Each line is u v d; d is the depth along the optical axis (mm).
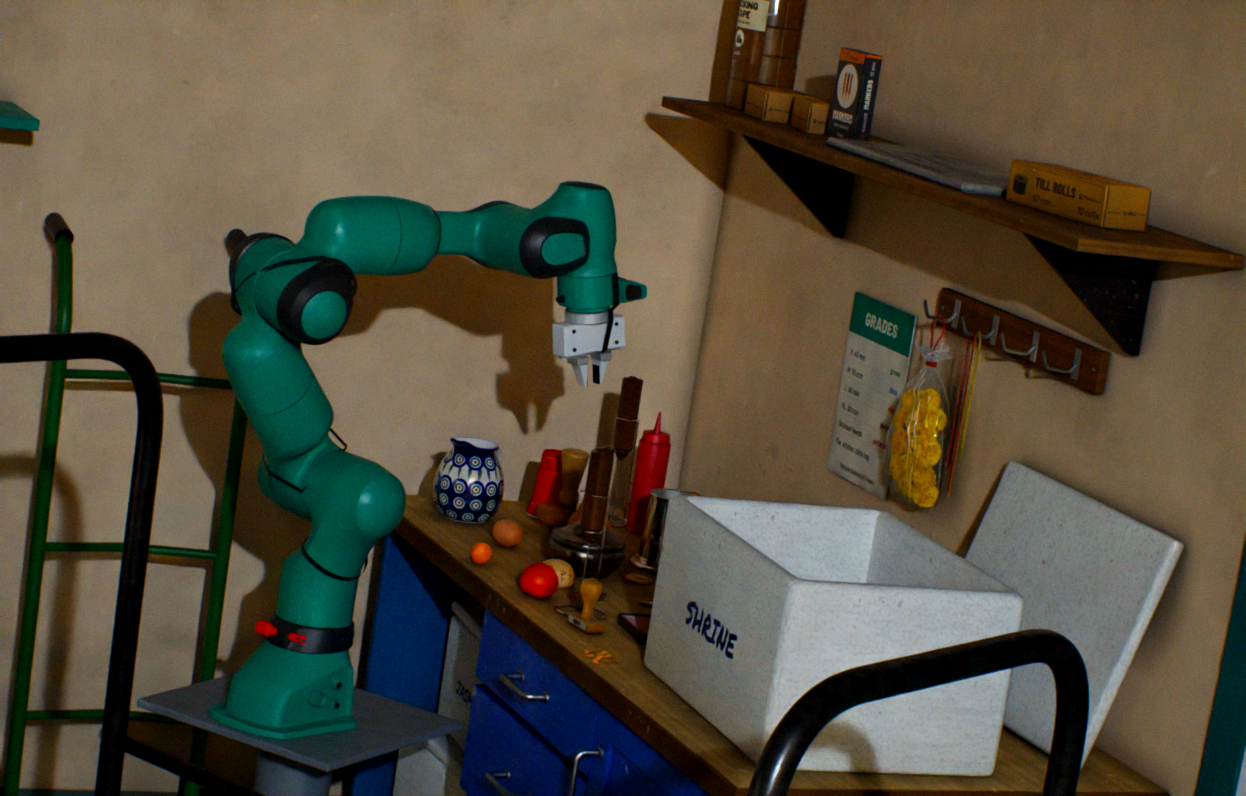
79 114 4969
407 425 5315
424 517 4974
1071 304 4347
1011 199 4170
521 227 4301
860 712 3890
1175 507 4072
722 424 5386
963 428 4608
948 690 3926
